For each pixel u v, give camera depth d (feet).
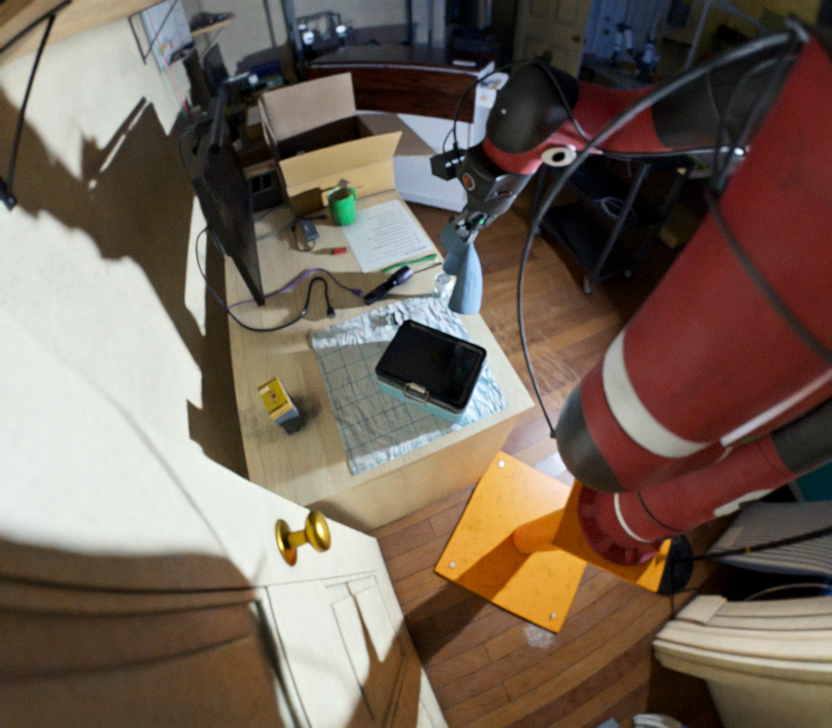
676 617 3.323
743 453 0.912
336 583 1.756
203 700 0.453
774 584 2.608
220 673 0.553
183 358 2.202
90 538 0.384
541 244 6.774
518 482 4.385
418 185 7.012
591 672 3.139
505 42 10.716
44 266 0.943
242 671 0.631
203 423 2.206
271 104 3.478
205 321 2.843
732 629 2.260
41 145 0.885
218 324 3.177
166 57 2.695
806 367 0.326
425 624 3.562
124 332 1.526
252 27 6.021
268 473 2.120
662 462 0.721
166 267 2.267
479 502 4.268
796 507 2.943
